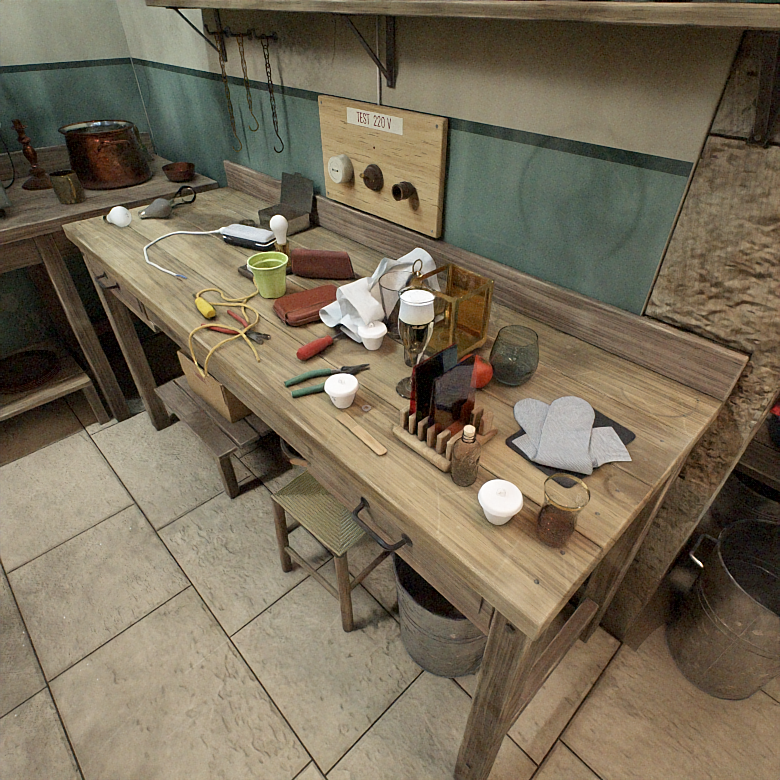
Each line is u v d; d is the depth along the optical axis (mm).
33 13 1787
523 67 905
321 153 1425
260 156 1662
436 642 1197
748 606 1078
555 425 823
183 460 1947
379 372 956
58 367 2026
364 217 1381
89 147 1756
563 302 1036
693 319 883
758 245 765
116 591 1521
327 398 895
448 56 1004
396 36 1073
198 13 1564
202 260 1355
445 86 1039
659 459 778
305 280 1261
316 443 823
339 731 1233
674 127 777
